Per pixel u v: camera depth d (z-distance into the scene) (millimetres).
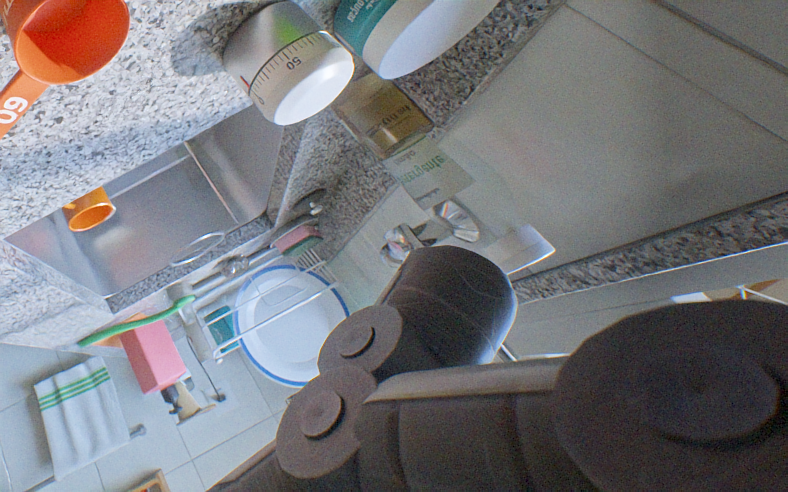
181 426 1476
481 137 432
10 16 175
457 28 310
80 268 746
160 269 826
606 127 321
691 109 270
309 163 591
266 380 1480
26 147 291
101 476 1465
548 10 303
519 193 423
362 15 298
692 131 275
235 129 731
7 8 178
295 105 267
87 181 364
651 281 363
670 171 297
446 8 277
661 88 279
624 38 284
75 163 334
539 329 529
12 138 278
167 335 943
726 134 261
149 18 246
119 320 869
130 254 852
